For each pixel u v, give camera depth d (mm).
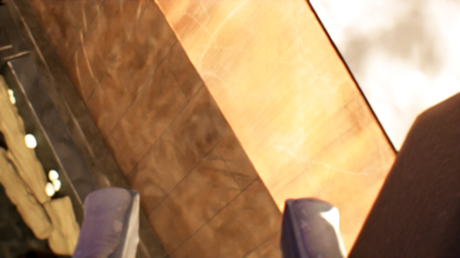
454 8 339
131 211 201
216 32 495
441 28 347
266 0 453
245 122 494
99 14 2105
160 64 1939
